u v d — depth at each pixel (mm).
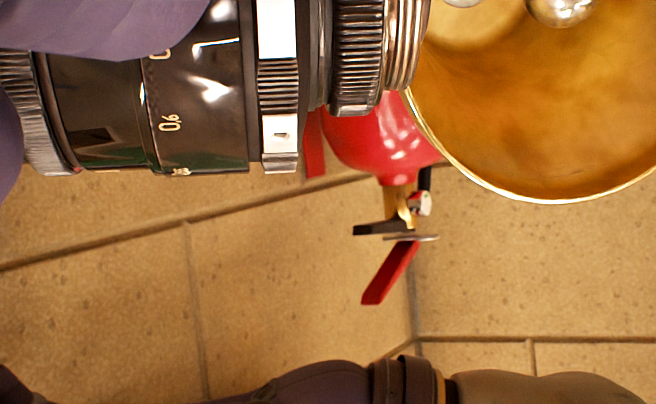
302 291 1149
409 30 126
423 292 1395
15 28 72
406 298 1401
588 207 1284
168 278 940
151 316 916
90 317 847
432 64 213
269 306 1088
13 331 773
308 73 125
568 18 201
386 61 127
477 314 1365
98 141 125
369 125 1065
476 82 228
